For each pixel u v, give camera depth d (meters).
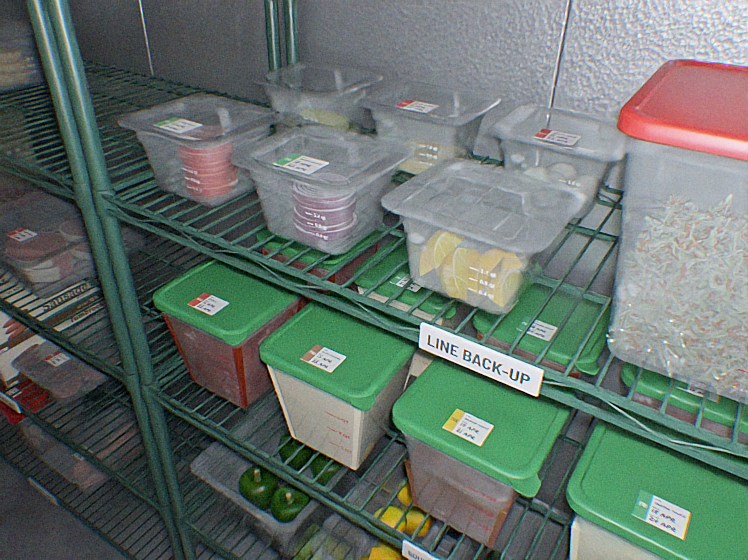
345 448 0.891
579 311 0.950
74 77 0.775
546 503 1.323
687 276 0.533
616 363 1.069
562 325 0.621
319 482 1.293
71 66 0.768
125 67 1.448
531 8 0.882
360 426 0.837
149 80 1.337
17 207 1.514
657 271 0.526
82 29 1.474
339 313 0.932
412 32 1.001
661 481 0.680
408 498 1.224
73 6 1.453
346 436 0.863
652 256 0.525
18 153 0.975
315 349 0.858
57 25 0.741
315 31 1.105
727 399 0.792
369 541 1.607
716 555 0.606
